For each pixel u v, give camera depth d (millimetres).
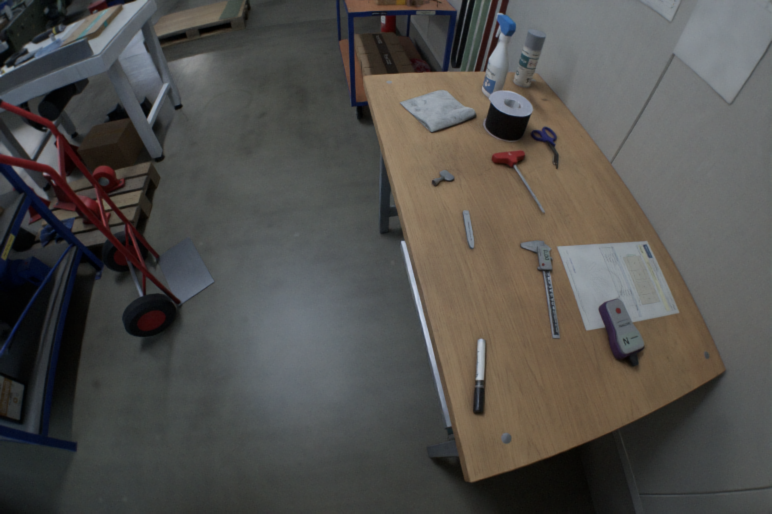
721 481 565
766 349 494
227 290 1622
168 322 1462
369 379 1426
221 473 1172
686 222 711
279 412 1330
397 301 1628
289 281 1664
